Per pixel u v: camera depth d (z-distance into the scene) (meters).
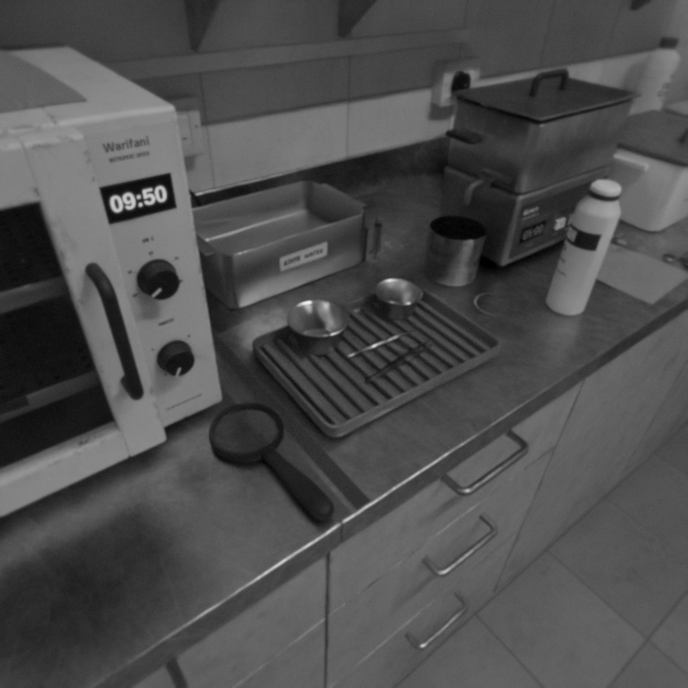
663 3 1.492
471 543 0.920
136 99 0.431
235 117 0.900
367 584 0.711
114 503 0.531
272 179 0.995
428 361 0.702
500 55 1.206
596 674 1.243
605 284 0.892
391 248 0.971
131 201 0.437
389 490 0.552
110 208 0.430
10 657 0.418
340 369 0.688
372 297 0.809
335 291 0.851
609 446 1.204
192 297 0.525
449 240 0.822
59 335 0.597
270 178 0.991
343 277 0.885
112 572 0.474
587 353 0.743
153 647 0.427
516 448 0.799
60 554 0.486
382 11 0.965
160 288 0.477
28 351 0.574
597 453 1.165
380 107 1.075
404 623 0.923
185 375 0.572
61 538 0.499
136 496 0.538
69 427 0.567
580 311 0.810
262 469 0.569
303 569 0.518
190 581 0.470
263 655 0.622
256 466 0.572
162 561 0.484
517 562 1.248
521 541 1.157
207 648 0.528
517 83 0.909
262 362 0.695
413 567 0.793
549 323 0.798
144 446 0.558
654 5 1.470
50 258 0.514
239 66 0.848
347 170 1.094
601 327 0.794
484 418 0.638
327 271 0.876
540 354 0.738
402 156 1.168
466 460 0.697
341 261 0.885
